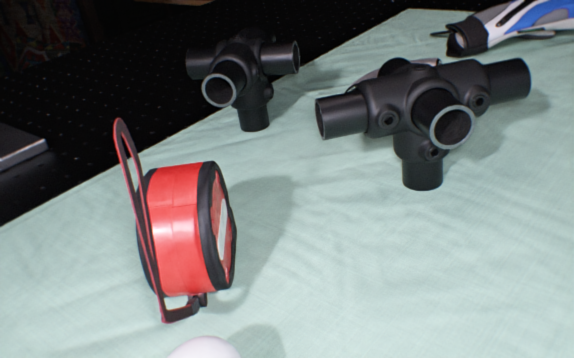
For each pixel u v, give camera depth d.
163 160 0.525
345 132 0.382
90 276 0.383
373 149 0.486
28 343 0.334
